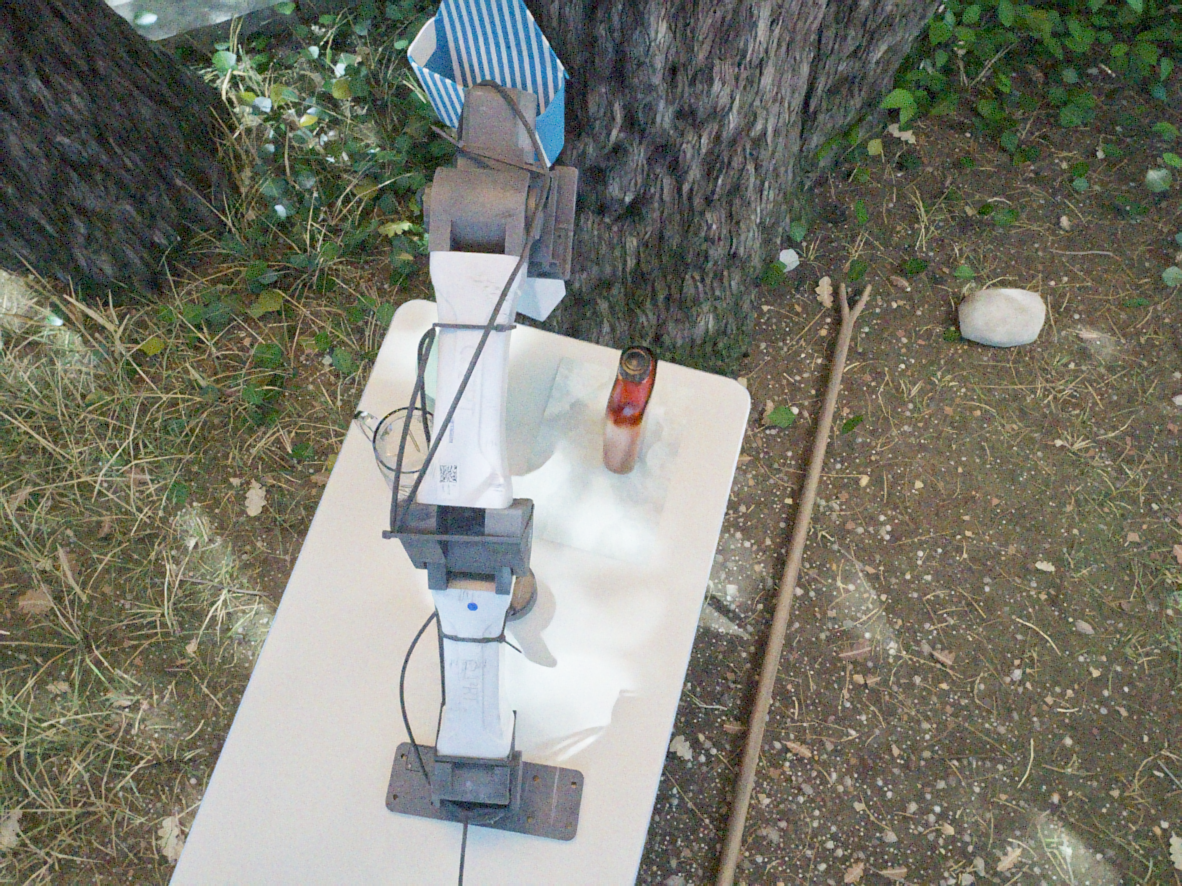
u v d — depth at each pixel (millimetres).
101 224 1748
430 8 2209
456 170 685
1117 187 2059
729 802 1644
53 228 1713
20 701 1592
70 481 1665
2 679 1564
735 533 1806
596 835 989
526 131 743
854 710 1694
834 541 1799
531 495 1114
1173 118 2122
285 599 1075
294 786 1007
